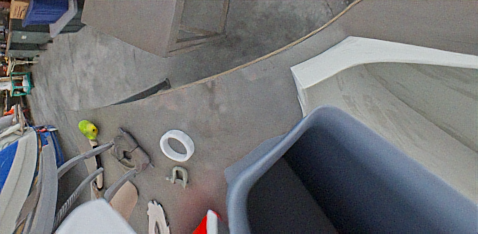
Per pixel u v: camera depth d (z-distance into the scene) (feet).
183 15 4.322
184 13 4.316
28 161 4.926
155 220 0.983
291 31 2.935
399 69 0.442
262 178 0.418
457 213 0.212
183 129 1.085
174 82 4.124
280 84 0.827
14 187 4.587
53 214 0.665
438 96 0.424
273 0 3.227
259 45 3.232
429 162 0.494
